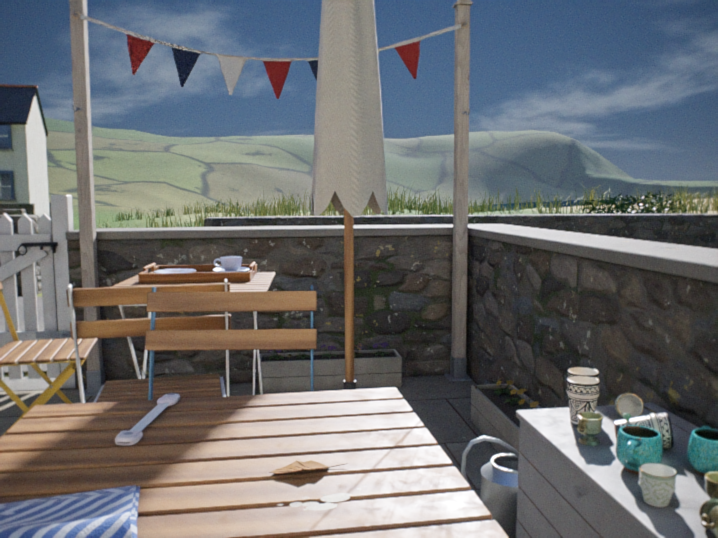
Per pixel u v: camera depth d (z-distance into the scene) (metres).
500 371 3.248
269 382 3.465
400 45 3.430
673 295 1.799
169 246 3.535
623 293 2.067
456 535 0.611
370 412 0.969
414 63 3.452
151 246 3.522
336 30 2.329
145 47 3.266
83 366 3.547
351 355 2.536
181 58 3.296
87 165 3.326
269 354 3.635
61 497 0.680
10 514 0.641
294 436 0.881
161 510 0.662
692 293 1.714
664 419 1.492
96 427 0.905
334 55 2.334
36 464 0.776
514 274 3.032
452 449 2.684
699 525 1.154
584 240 2.501
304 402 1.019
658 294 1.872
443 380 3.706
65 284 3.487
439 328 3.790
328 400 1.028
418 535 0.611
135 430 0.881
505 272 3.152
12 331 2.658
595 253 2.208
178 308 1.562
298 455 0.816
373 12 2.363
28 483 0.722
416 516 0.649
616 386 2.119
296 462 0.776
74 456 0.801
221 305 1.565
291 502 0.683
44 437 0.865
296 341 1.557
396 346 3.768
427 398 3.374
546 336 2.678
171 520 0.641
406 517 0.647
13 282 3.471
